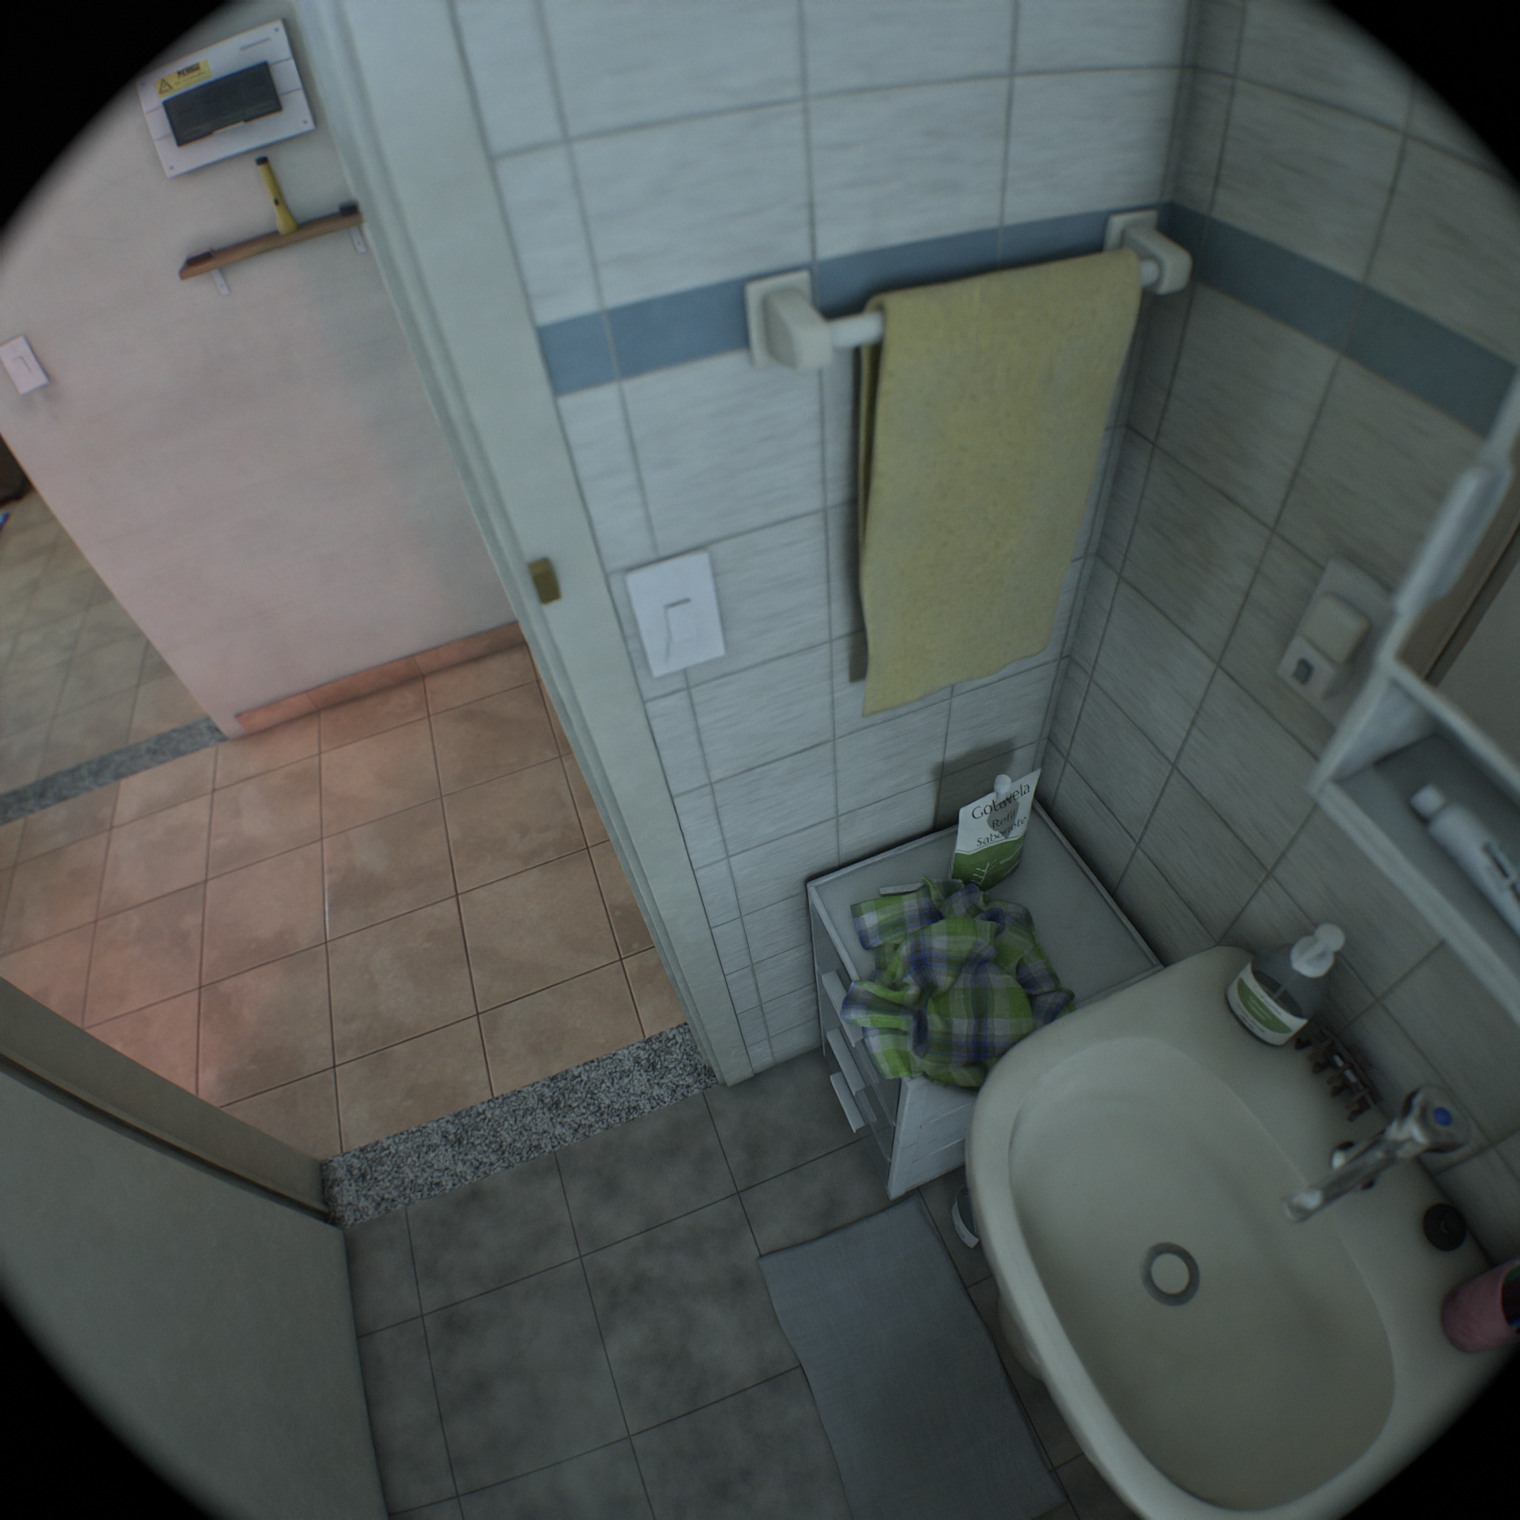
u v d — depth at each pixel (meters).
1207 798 0.824
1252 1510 0.520
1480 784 0.509
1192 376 0.650
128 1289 0.841
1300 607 0.631
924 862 1.116
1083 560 0.864
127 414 1.619
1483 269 0.396
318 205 1.504
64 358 1.483
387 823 2.057
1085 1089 0.830
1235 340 0.594
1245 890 0.811
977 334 0.545
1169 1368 0.690
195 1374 0.881
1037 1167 0.813
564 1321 1.318
